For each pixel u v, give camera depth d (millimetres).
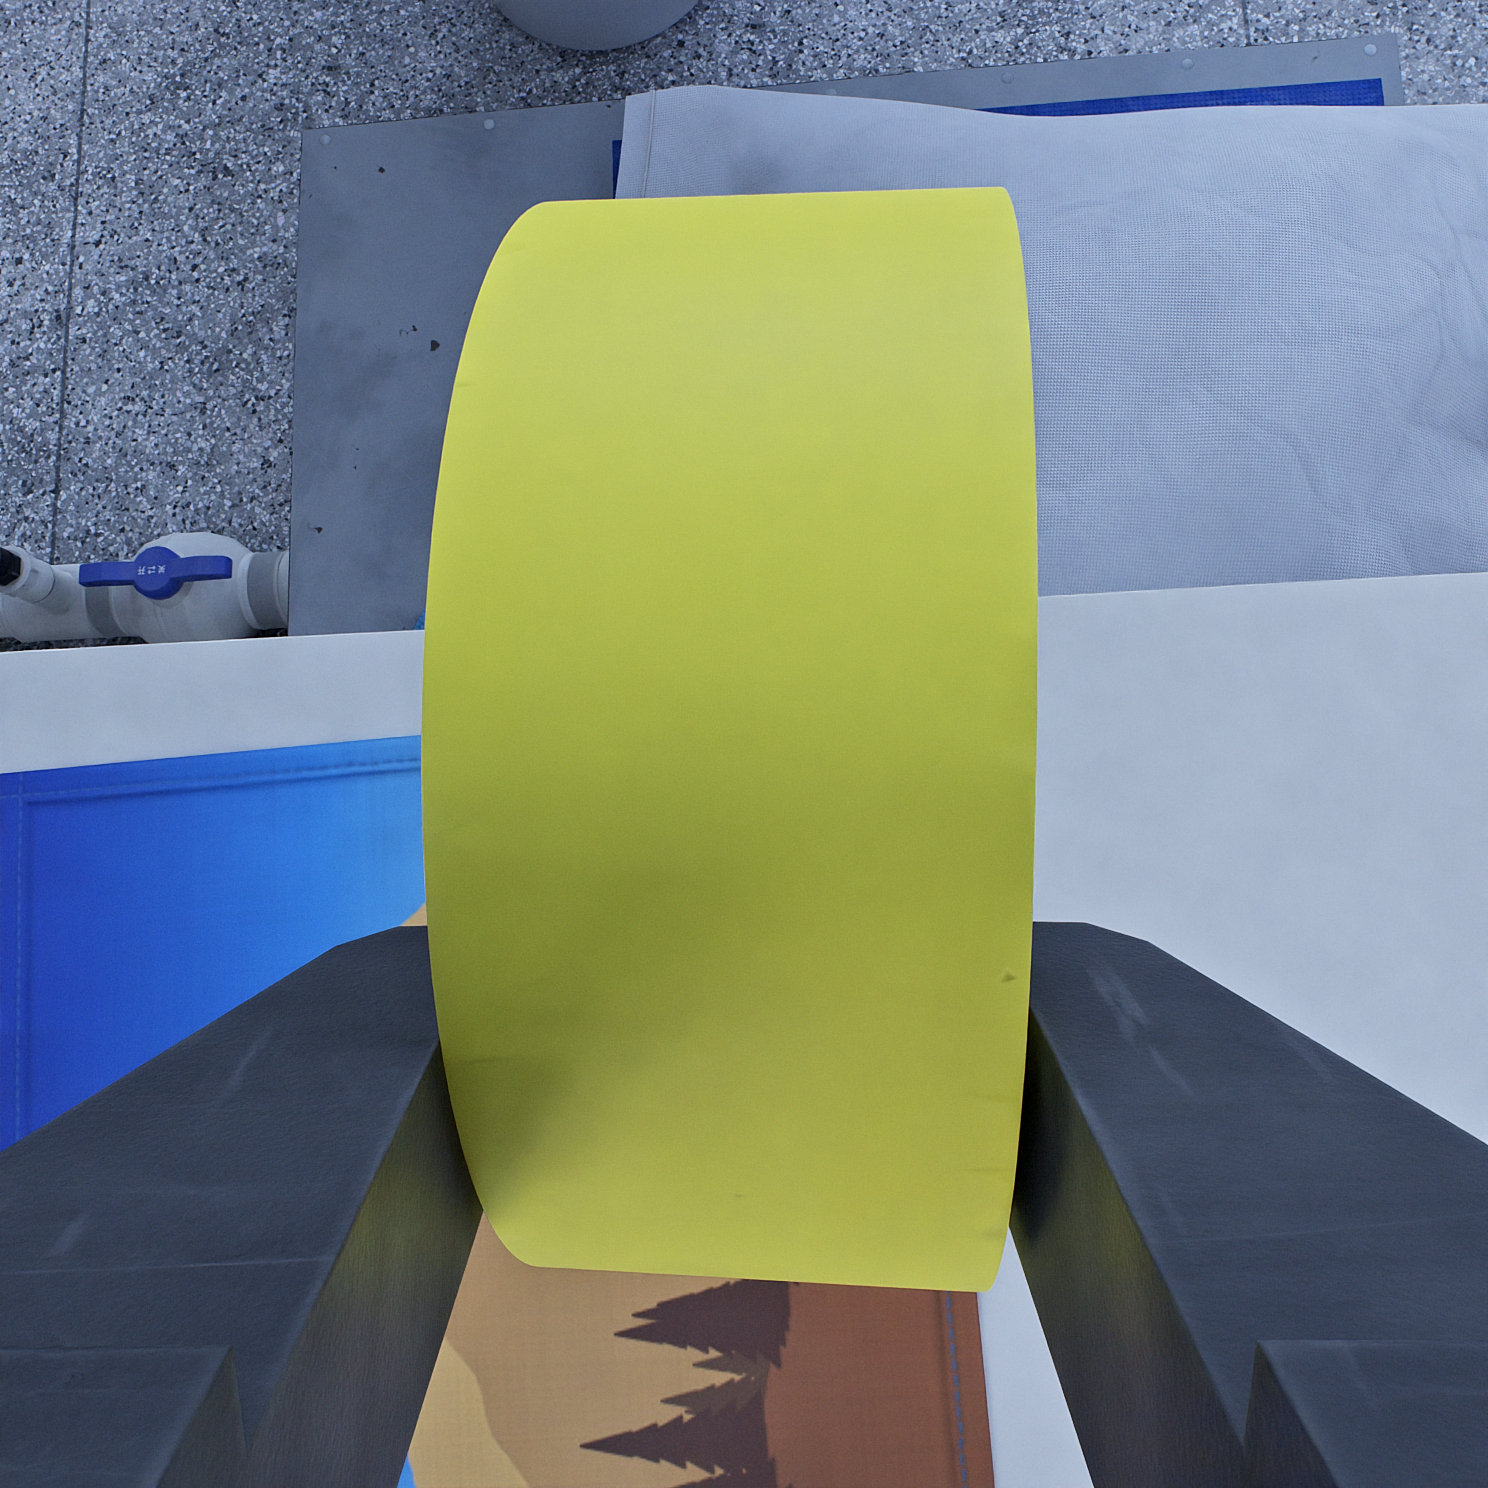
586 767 102
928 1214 115
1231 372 753
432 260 987
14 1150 96
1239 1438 68
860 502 102
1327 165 777
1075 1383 101
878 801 100
